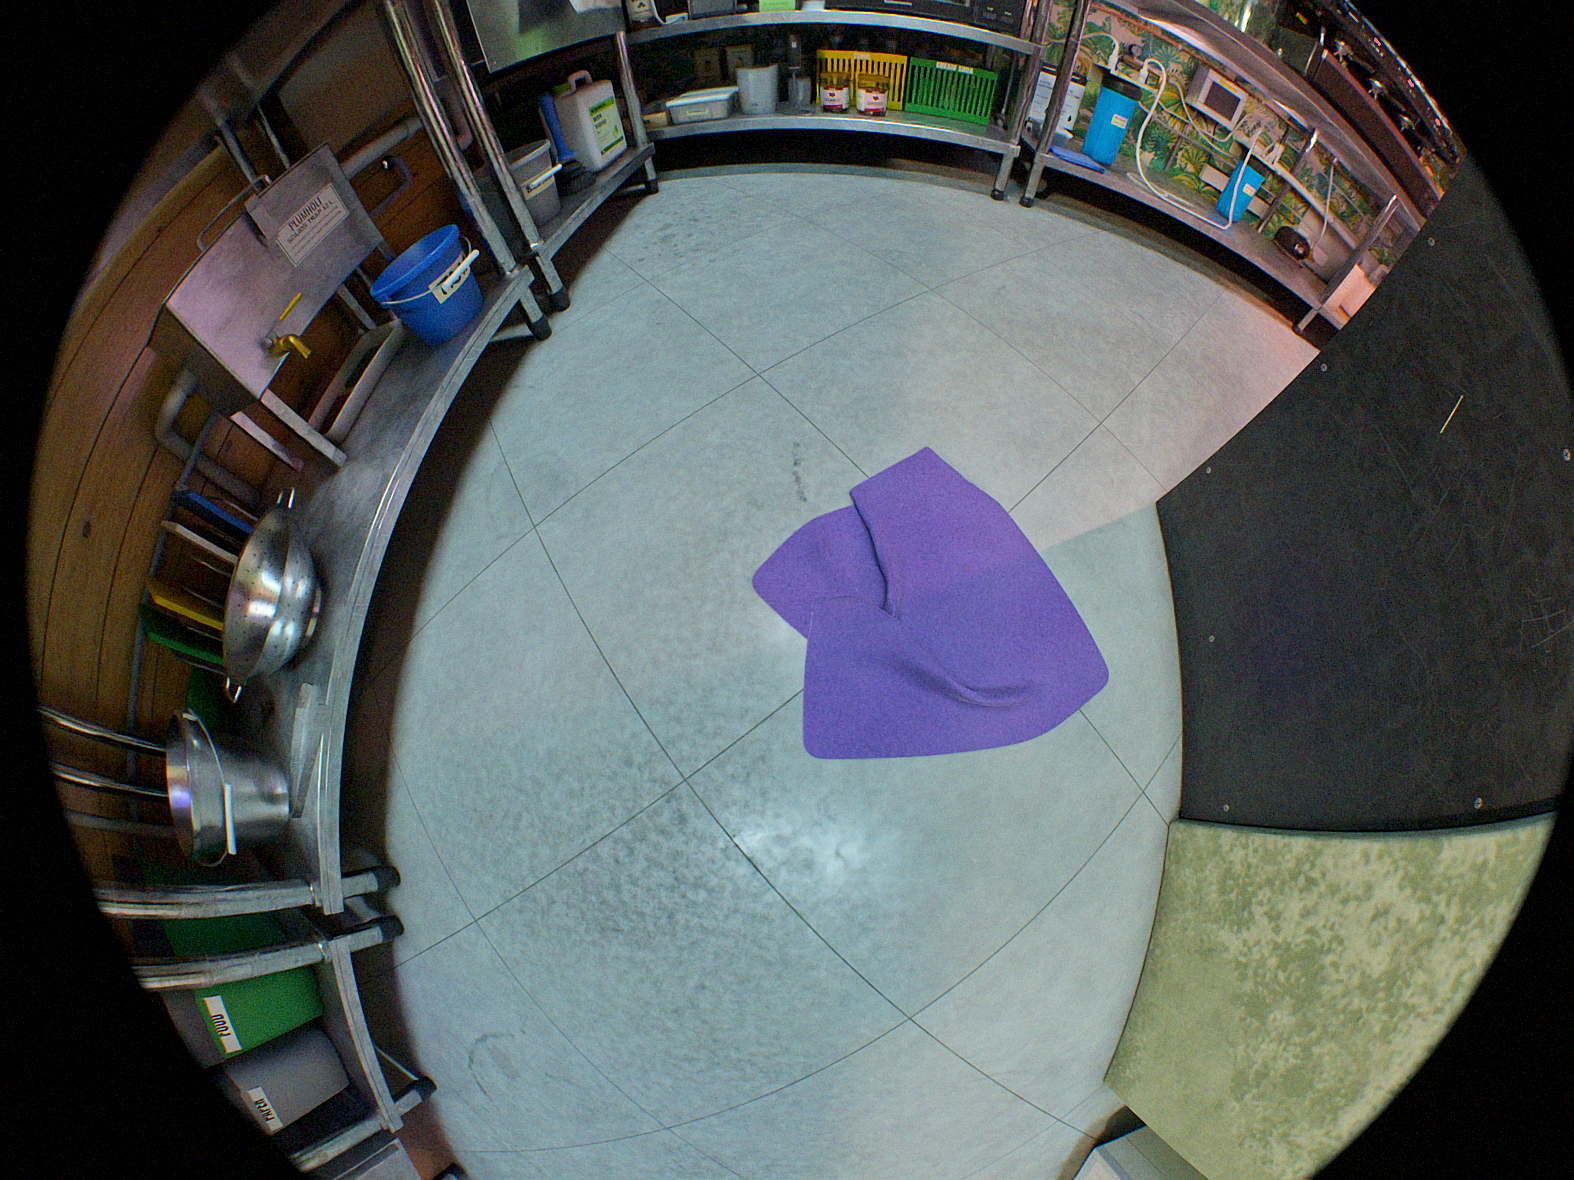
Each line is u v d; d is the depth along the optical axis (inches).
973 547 20.83
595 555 20.88
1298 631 10.71
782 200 33.86
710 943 14.68
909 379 24.66
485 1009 11.85
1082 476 22.44
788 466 22.49
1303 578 10.65
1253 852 9.65
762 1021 13.19
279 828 8.50
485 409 24.87
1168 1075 6.48
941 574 20.37
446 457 23.57
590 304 28.31
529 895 14.94
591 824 16.45
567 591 20.23
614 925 14.76
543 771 17.19
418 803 16.02
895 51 29.32
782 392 24.27
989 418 23.71
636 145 29.63
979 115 31.71
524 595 20.16
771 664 19.07
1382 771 5.05
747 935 14.88
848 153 39.87
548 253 23.34
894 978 14.01
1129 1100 7.16
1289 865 7.52
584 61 29.08
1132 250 34.13
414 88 6.41
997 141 28.64
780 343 25.77
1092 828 16.04
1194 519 18.18
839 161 38.53
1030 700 17.85
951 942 14.56
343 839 14.38
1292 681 10.65
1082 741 17.54
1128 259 33.02
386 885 12.88
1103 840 15.77
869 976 14.09
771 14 17.94
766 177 36.49
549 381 25.37
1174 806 15.97
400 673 18.49
